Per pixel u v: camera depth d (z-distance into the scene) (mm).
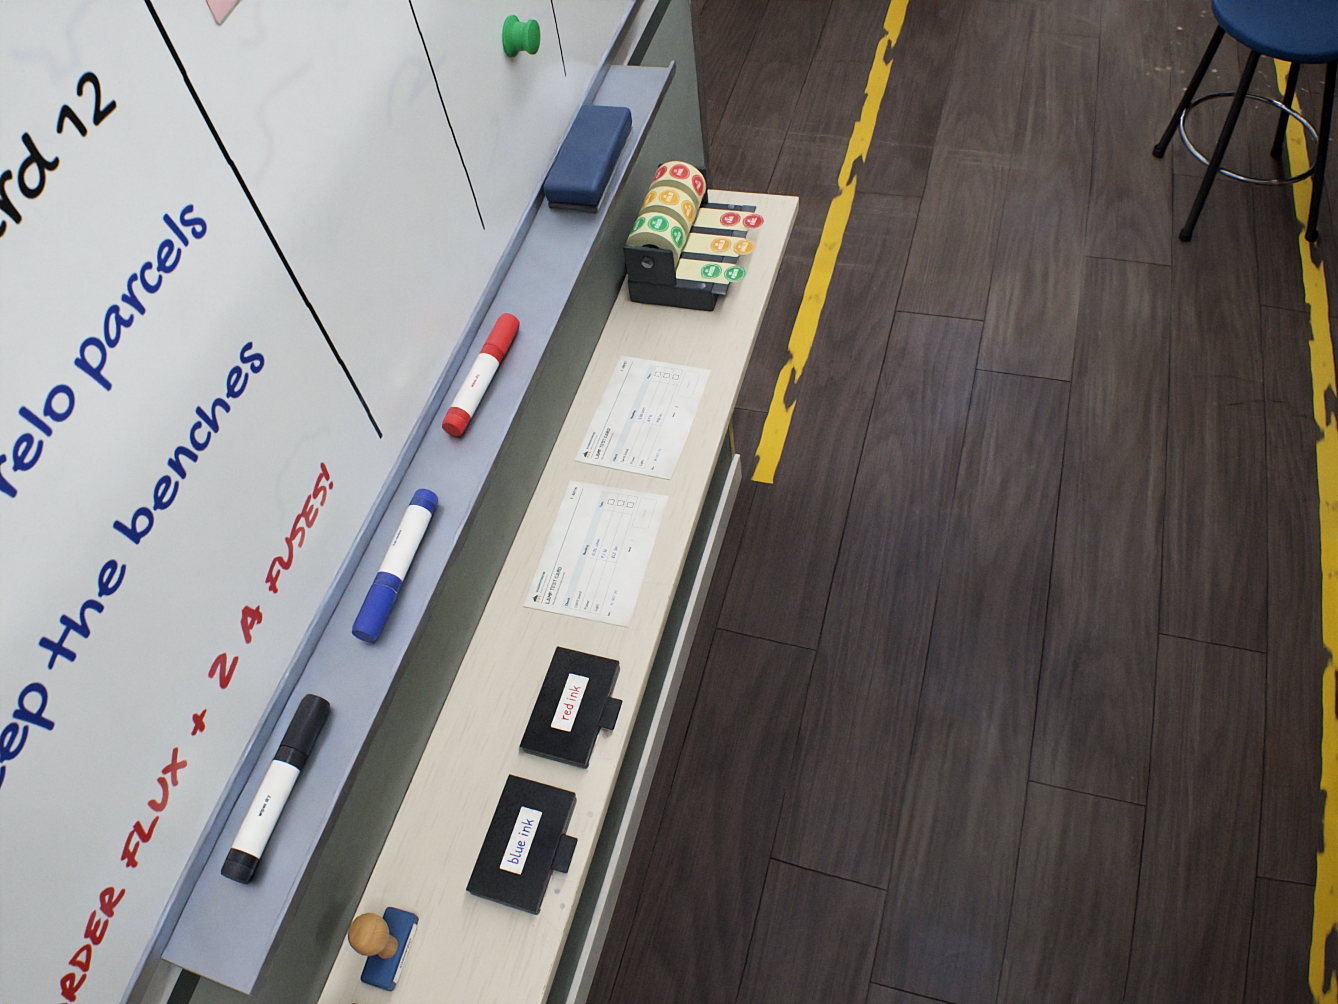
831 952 1595
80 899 525
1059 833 1640
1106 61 2703
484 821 875
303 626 682
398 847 874
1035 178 2489
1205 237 2303
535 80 875
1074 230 2374
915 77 2777
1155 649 1787
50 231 444
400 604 700
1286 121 2309
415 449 775
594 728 890
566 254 875
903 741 1765
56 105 434
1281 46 1899
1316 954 1453
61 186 445
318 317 640
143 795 562
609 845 1628
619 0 1025
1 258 423
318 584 690
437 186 750
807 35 2958
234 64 534
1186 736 1692
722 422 1079
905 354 2243
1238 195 2362
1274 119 2493
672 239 1124
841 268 2419
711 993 1588
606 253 1154
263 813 612
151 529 535
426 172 733
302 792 634
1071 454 2037
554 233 892
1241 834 1585
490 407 790
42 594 474
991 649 1834
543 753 887
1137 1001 1476
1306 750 1638
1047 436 2069
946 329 2265
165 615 556
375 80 656
